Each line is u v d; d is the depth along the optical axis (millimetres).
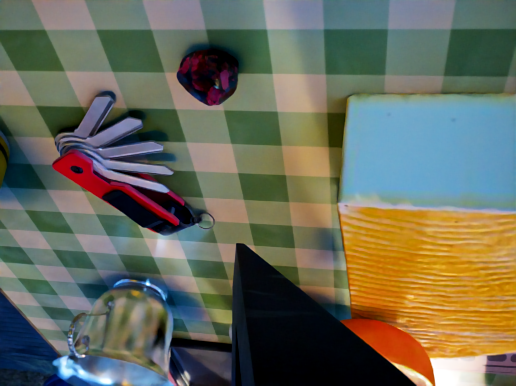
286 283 101
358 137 275
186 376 625
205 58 273
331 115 305
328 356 77
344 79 285
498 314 306
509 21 248
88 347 425
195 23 273
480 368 512
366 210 256
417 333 337
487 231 254
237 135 328
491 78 272
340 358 76
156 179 371
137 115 328
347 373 73
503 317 308
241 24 269
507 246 259
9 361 3118
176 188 375
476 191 248
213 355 574
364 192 256
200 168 356
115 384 488
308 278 438
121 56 296
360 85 287
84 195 397
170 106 318
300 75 288
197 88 273
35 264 487
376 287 304
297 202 367
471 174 254
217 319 516
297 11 260
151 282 480
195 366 604
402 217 255
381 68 277
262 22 267
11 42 299
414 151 265
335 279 433
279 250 414
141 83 308
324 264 419
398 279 295
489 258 269
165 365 450
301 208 372
